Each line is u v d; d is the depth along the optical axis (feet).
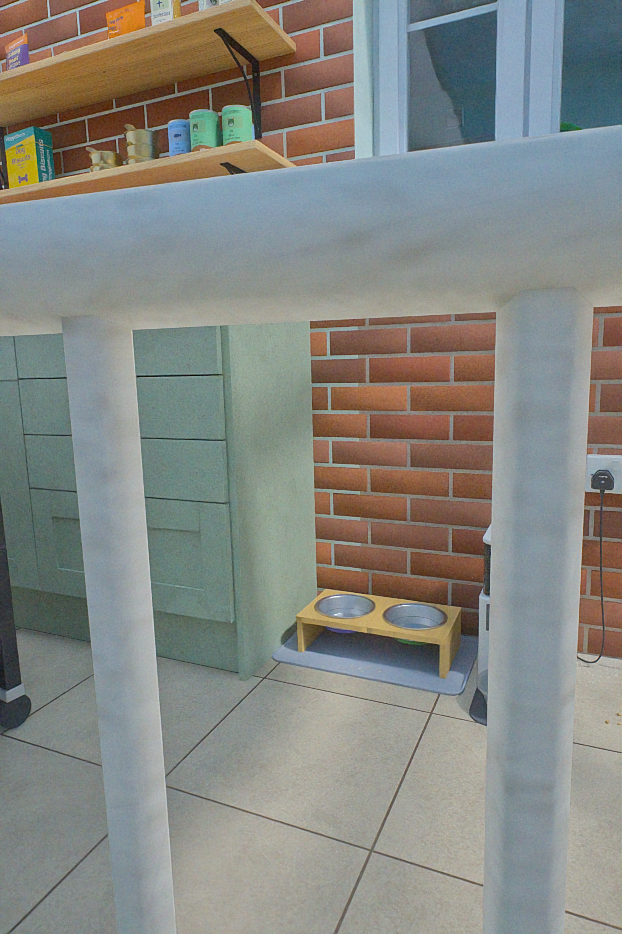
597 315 4.592
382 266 0.212
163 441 4.596
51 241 0.244
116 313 0.256
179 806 3.405
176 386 4.468
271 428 4.937
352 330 5.382
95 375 0.264
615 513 4.747
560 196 0.188
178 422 4.512
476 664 4.891
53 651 5.324
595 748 3.806
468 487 5.180
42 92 5.810
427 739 3.943
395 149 5.425
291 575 5.401
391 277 0.213
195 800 3.449
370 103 5.430
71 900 2.821
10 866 3.025
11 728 4.159
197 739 4.012
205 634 4.934
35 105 6.090
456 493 5.229
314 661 5.002
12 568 5.515
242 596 4.623
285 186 0.218
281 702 4.422
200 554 4.657
